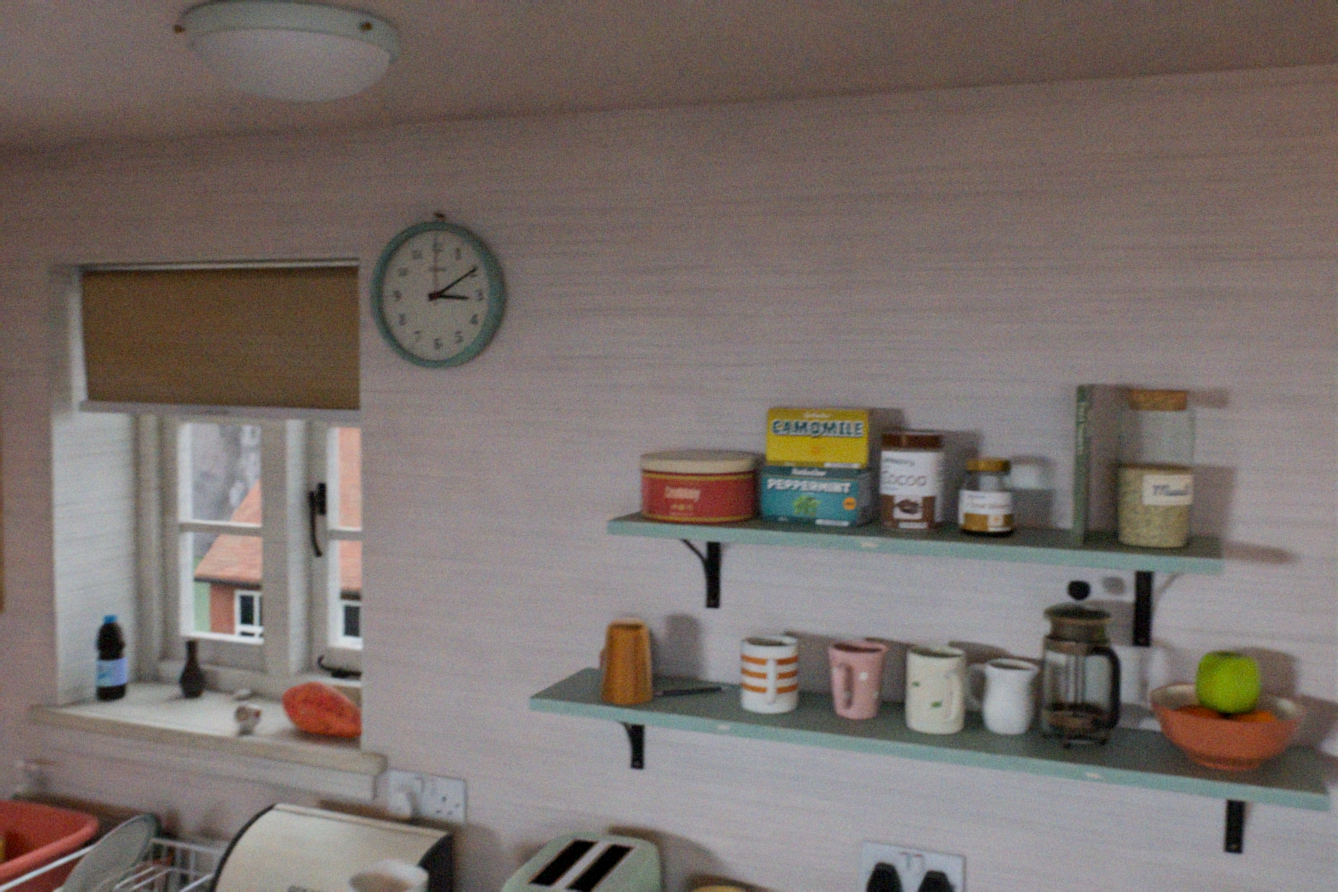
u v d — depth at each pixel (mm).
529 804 2133
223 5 1378
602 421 2041
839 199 1878
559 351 2062
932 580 1862
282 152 2237
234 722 2413
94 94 1911
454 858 2194
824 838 1947
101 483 2593
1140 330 1737
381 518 2207
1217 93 1684
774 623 1955
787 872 1972
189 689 2640
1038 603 1808
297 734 2342
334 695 2330
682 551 2004
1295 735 1696
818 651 1932
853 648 1855
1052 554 1606
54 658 2508
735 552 1972
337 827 2101
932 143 1824
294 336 2328
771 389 1934
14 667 2550
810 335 1907
